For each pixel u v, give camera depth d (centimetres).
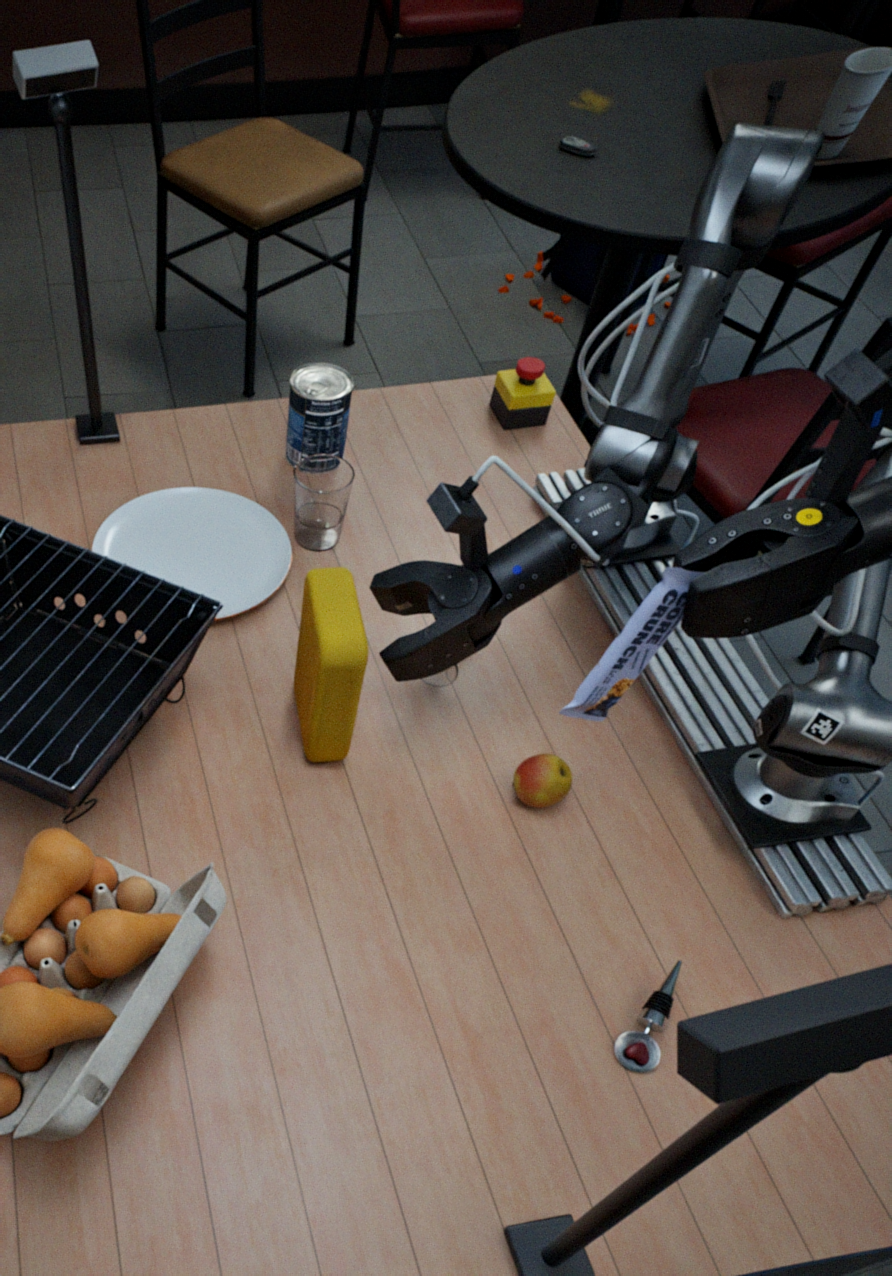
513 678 123.0
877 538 82.8
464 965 100.4
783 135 88.5
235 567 132.3
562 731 118.2
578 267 312.0
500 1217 86.8
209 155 262.4
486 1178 88.6
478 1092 93.0
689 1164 59.2
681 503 262.0
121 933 88.8
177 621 112.9
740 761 109.9
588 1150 90.2
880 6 373.8
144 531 135.8
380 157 369.0
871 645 99.3
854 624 99.9
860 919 104.5
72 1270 83.6
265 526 136.5
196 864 106.6
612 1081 93.9
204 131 377.6
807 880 103.4
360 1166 88.9
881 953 102.3
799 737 98.9
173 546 134.3
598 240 188.4
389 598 108.3
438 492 93.1
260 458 146.8
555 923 103.4
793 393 206.9
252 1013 96.9
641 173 197.7
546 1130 91.1
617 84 218.1
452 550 136.2
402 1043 95.5
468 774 114.3
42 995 84.7
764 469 193.1
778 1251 85.9
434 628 101.9
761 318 311.7
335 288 319.2
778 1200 88.3
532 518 140.1
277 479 144.1
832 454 81.4
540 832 109.9
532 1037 96.2
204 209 261.2
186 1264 84.0
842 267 326.7
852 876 104.9
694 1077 42.3
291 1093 92.4
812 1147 91.0
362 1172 88.6
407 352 299.7
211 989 98.2
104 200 347.4
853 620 98.2
